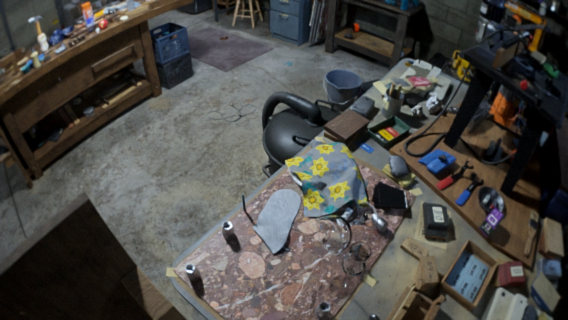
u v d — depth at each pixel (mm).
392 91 1071
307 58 3338
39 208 1860
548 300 513
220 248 745
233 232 755
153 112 2658
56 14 4525
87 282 336
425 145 988
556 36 1802
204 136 2422
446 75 1397
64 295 305
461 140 1008
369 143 1019
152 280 1572
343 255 730
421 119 1120
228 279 686
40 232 259
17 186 1998
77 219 291
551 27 1799
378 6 2723
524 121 1094
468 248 715
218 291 663
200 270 700
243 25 4071
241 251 741
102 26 1996
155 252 1703
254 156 2269
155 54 2707
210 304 638
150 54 2524
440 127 1060
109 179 2096
